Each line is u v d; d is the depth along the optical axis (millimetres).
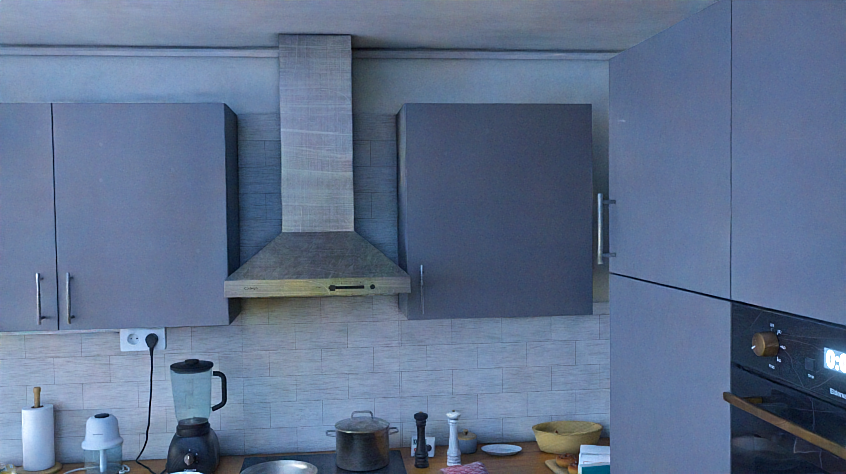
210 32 2724
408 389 3104
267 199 3015
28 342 2934
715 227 1418
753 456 1303
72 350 2953
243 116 2994
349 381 3077
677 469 1592
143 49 2922
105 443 2797
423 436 2870
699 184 1476
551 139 2782
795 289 1177
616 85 1891
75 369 2957
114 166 2616
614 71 1902
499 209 2770
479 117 2750
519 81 3119
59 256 2607
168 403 3001
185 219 2648
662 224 1643
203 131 2645
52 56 2915
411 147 2727
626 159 1836
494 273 2776
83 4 2333
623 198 1859
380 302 3079
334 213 2797
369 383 3086
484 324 3130
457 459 2877
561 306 2808
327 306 3056
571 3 2395
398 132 2984
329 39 2773
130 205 2626
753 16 1280
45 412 2842
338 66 2780
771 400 1247
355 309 3069
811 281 1138
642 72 1734
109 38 2798
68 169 2600
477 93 3101
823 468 1118
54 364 2948
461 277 2763
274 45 2955
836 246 1080
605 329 3187
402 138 2828
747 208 1308
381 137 3056
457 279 2762
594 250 3179
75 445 2967
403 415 3106
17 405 2938
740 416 1342
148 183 2631
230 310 2712
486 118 2753
